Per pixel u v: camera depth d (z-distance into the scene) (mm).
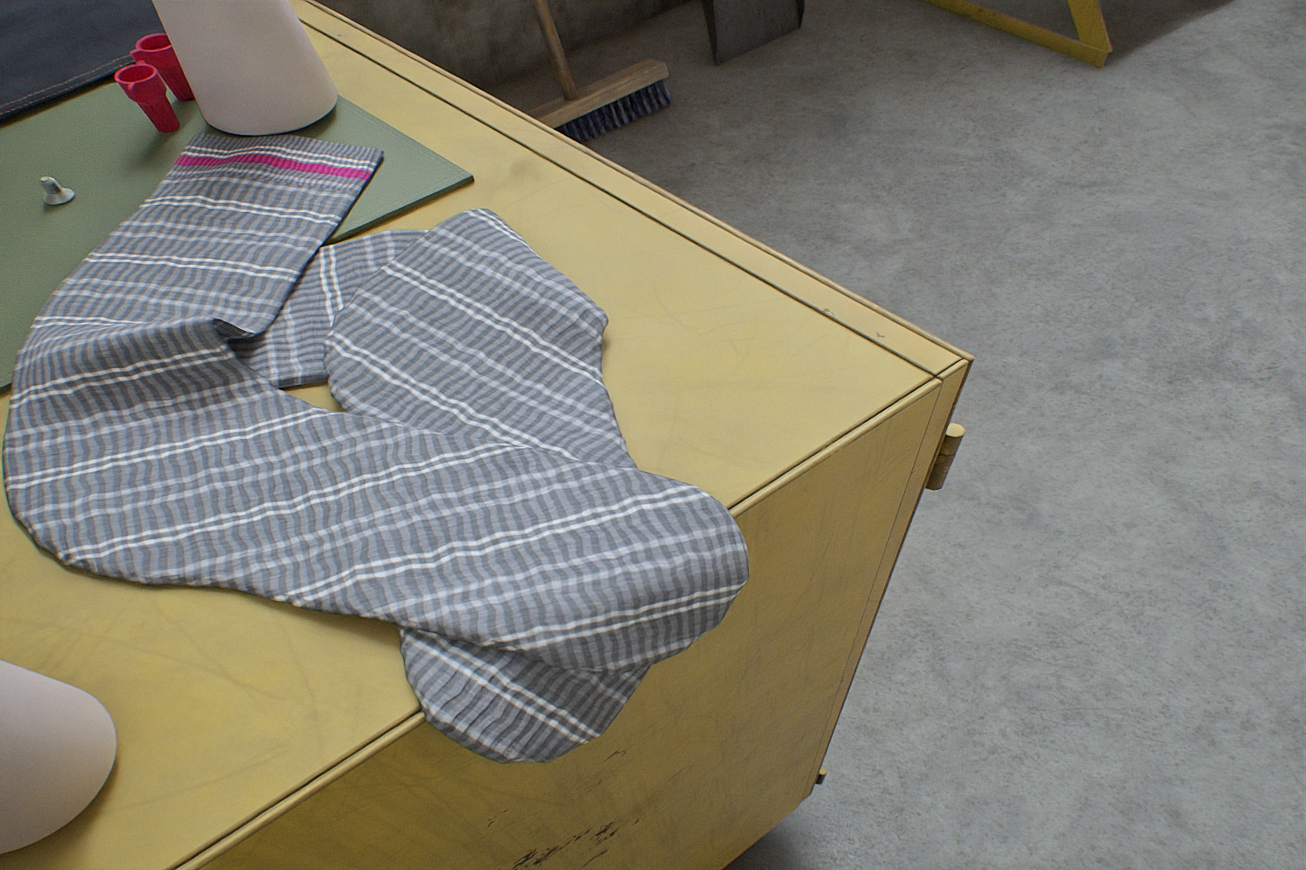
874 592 581
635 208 448
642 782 549
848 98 2093
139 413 374
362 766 298
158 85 460
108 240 426
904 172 1941
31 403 373
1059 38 2145
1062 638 1337
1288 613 1348
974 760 1243
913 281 1759
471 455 352
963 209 1869
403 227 441
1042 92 2082
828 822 1204
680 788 628
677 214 443
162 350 368
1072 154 1955
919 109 2061
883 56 2182
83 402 373
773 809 1006
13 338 402
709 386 379
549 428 363
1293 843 1170
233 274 409
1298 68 2105
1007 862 1169
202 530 342
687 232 436
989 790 1220
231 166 452
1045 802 1209
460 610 311
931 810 1208
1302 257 1760
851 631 611
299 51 452
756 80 2144
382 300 399
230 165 452
